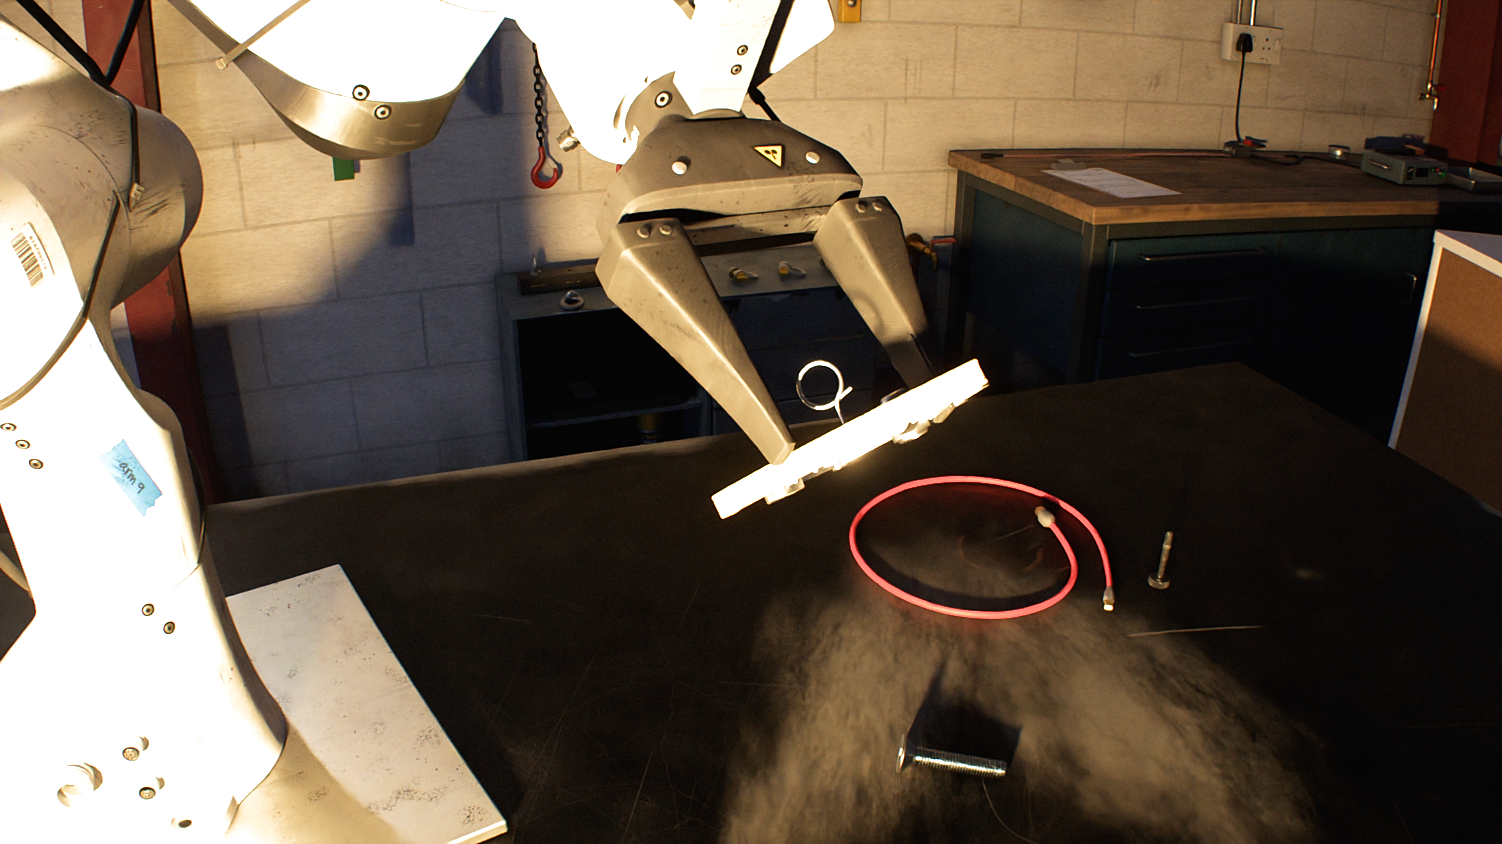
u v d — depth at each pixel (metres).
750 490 0.385
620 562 0.827
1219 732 0.632
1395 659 0.688
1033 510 0.905
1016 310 2.640
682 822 0.575
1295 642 0.716
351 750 0.601
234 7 0.436
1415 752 0.595
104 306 0.438
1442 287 1.827
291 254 2.298
